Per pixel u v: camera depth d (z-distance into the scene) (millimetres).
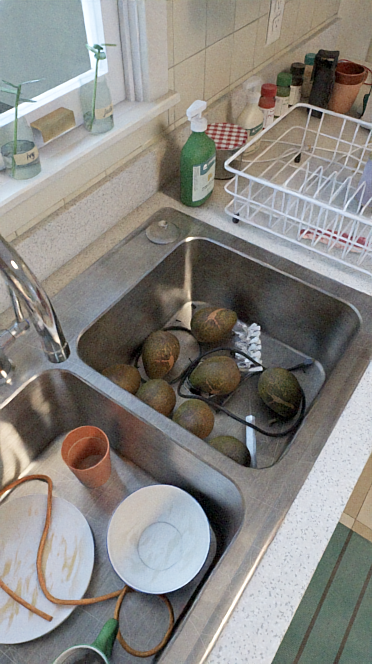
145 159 898
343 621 1260
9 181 679
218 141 956
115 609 637
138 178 908
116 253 858
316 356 909
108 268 833
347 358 710
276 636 484
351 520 1434
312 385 880
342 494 580
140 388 802
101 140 757
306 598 1294
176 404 852
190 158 865
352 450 617
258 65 1135
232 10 937
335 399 664
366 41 1748
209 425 756
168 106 859
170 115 928
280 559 532
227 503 635
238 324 919
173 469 686
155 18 750
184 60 886
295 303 857
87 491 749
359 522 1431
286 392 791
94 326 760
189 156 864
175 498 700
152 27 754
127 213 932
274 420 815
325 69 1105
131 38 765
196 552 664
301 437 626
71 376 698
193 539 681
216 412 841
